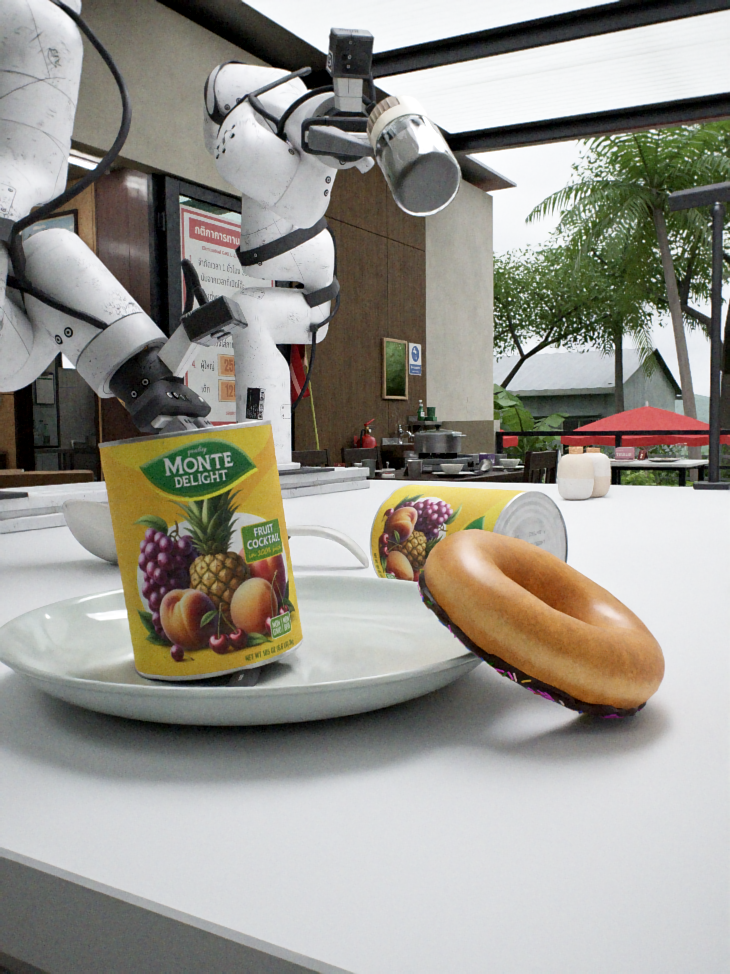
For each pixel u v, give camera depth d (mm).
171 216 4666
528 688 314
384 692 309
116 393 721
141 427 678
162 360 721
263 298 1465
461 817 254
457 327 7749
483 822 250
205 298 714
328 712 308
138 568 362
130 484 357
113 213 6073
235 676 355
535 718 339
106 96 4230
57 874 226
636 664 318
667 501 1322
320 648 420
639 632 346
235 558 359
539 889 213
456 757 300
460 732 325
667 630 484
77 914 222
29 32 714
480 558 338
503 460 4812
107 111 4238
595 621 363
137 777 286
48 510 1047
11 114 709
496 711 348
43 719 344
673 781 278
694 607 545
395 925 199
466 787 275
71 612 439
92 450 8040
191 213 4814
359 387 6359
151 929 209
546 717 340
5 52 710
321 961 186
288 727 332
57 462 9127
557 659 307
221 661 359
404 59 5248
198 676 358
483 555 343
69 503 752
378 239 6528
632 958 185
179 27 4634
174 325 4707
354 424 6315
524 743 313
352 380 6276
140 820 254
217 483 355
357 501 1384
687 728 326
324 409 5986
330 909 206
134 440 353
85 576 687
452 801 264
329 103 934
